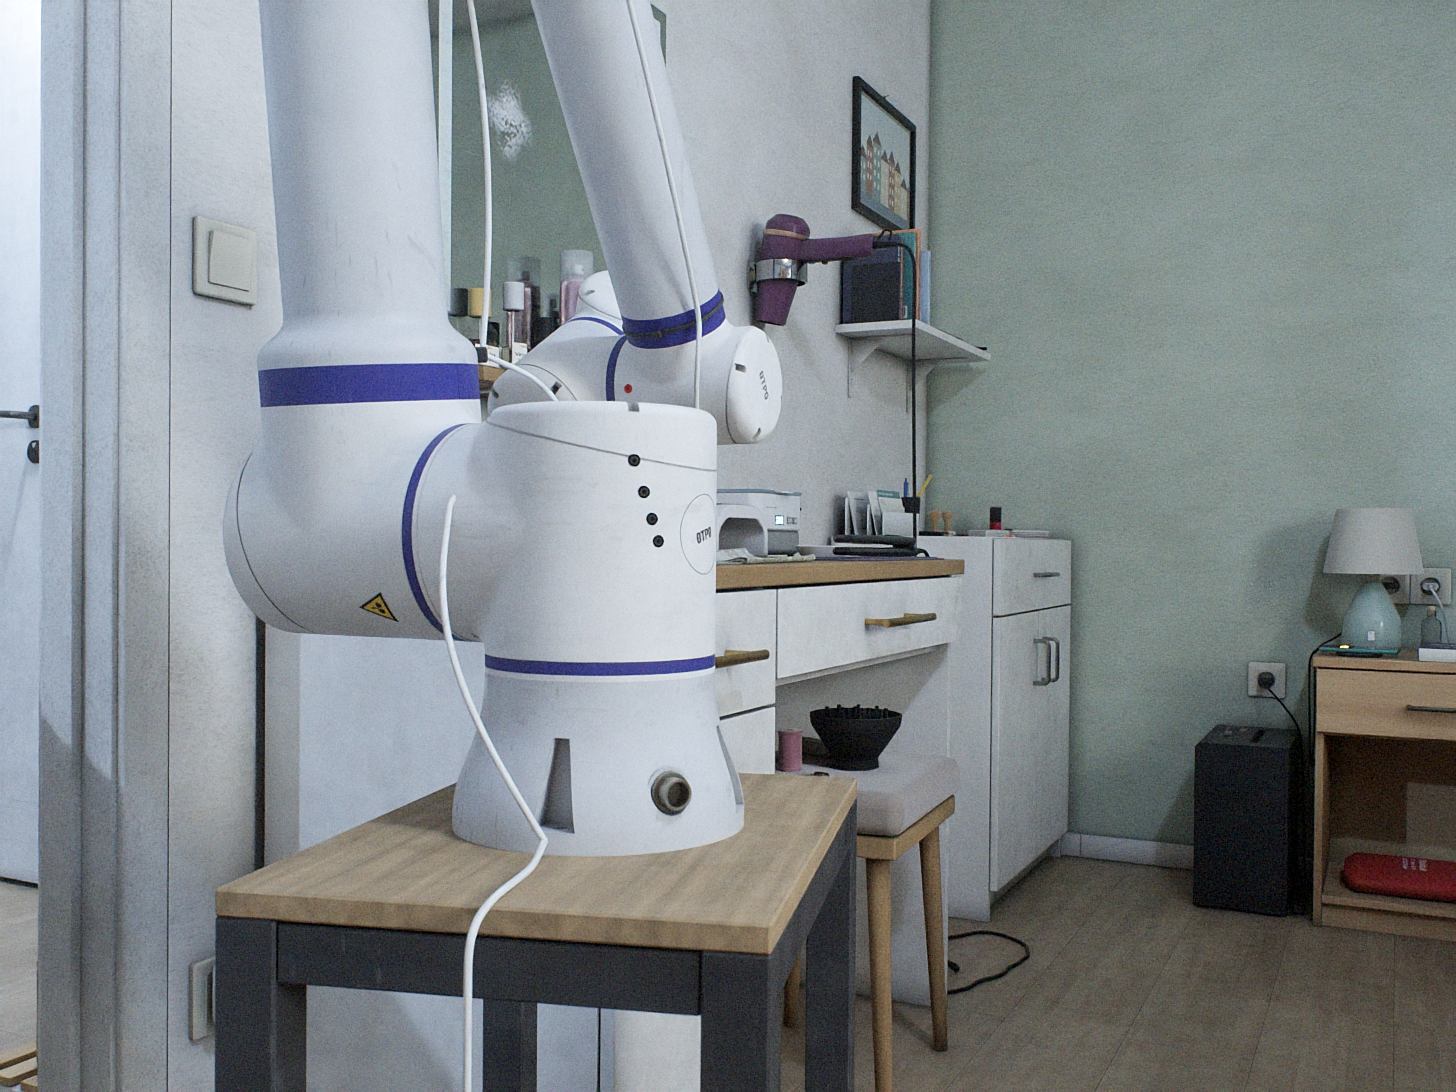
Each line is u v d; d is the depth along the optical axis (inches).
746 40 98.97
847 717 75.47
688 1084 54.24
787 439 106.55
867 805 68.65
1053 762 124.59
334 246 35.77
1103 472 129.60
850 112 117.75
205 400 54.59
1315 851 107.41
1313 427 121.06
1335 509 120.28
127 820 51.64
